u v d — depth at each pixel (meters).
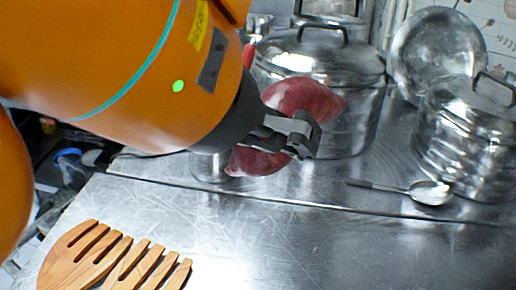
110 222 0.626
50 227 1.399
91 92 0.130
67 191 1.594
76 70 0.117
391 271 0.569
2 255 0.124
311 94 0.394
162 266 0.541
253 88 0.251
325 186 0.759
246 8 0.196
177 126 0.180
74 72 0.117
